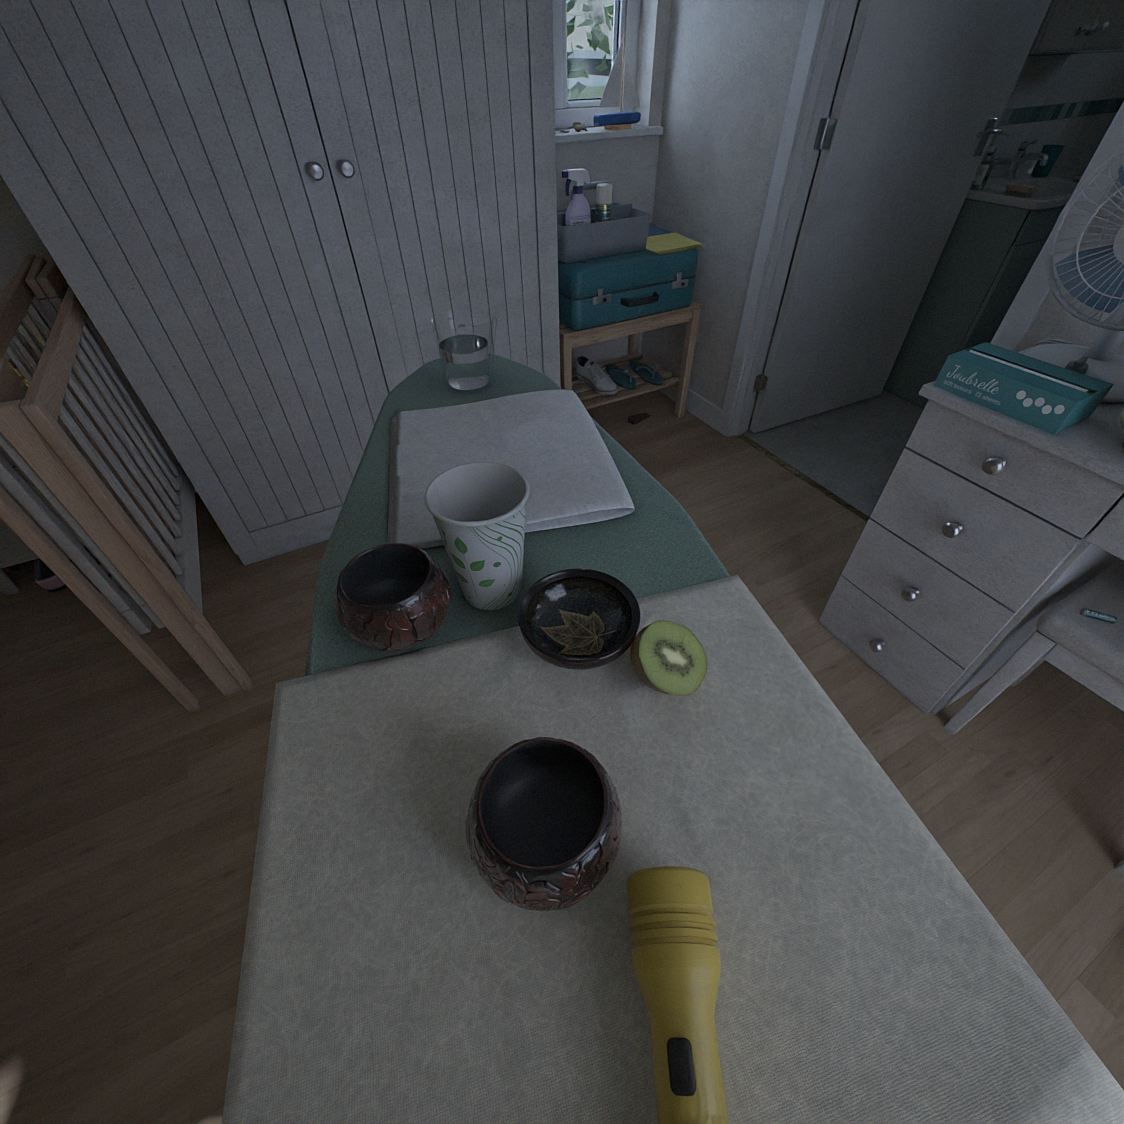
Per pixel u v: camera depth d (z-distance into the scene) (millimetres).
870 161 1774
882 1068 255
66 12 959
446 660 425
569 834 322
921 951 287
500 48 1274
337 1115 245
